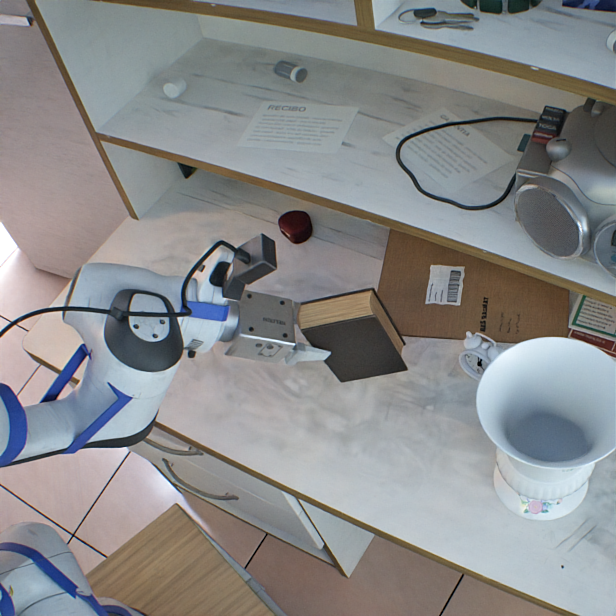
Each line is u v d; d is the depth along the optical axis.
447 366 1.106
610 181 0.796
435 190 0.974
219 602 1.136
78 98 1.016
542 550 0.965
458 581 1.679
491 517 0.991
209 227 1.262
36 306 2.115
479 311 1.147
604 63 0.650
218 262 0.858
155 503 1.788
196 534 1.194
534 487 0.899
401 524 0.990
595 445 0.832
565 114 0.887
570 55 0.656
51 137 1.495
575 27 0.681
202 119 1.075
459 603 1.651
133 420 0.806
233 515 1.695
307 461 1.039
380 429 1.060
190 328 0.852
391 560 1.706
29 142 1.544
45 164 1.607
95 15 0.958
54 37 0.911
